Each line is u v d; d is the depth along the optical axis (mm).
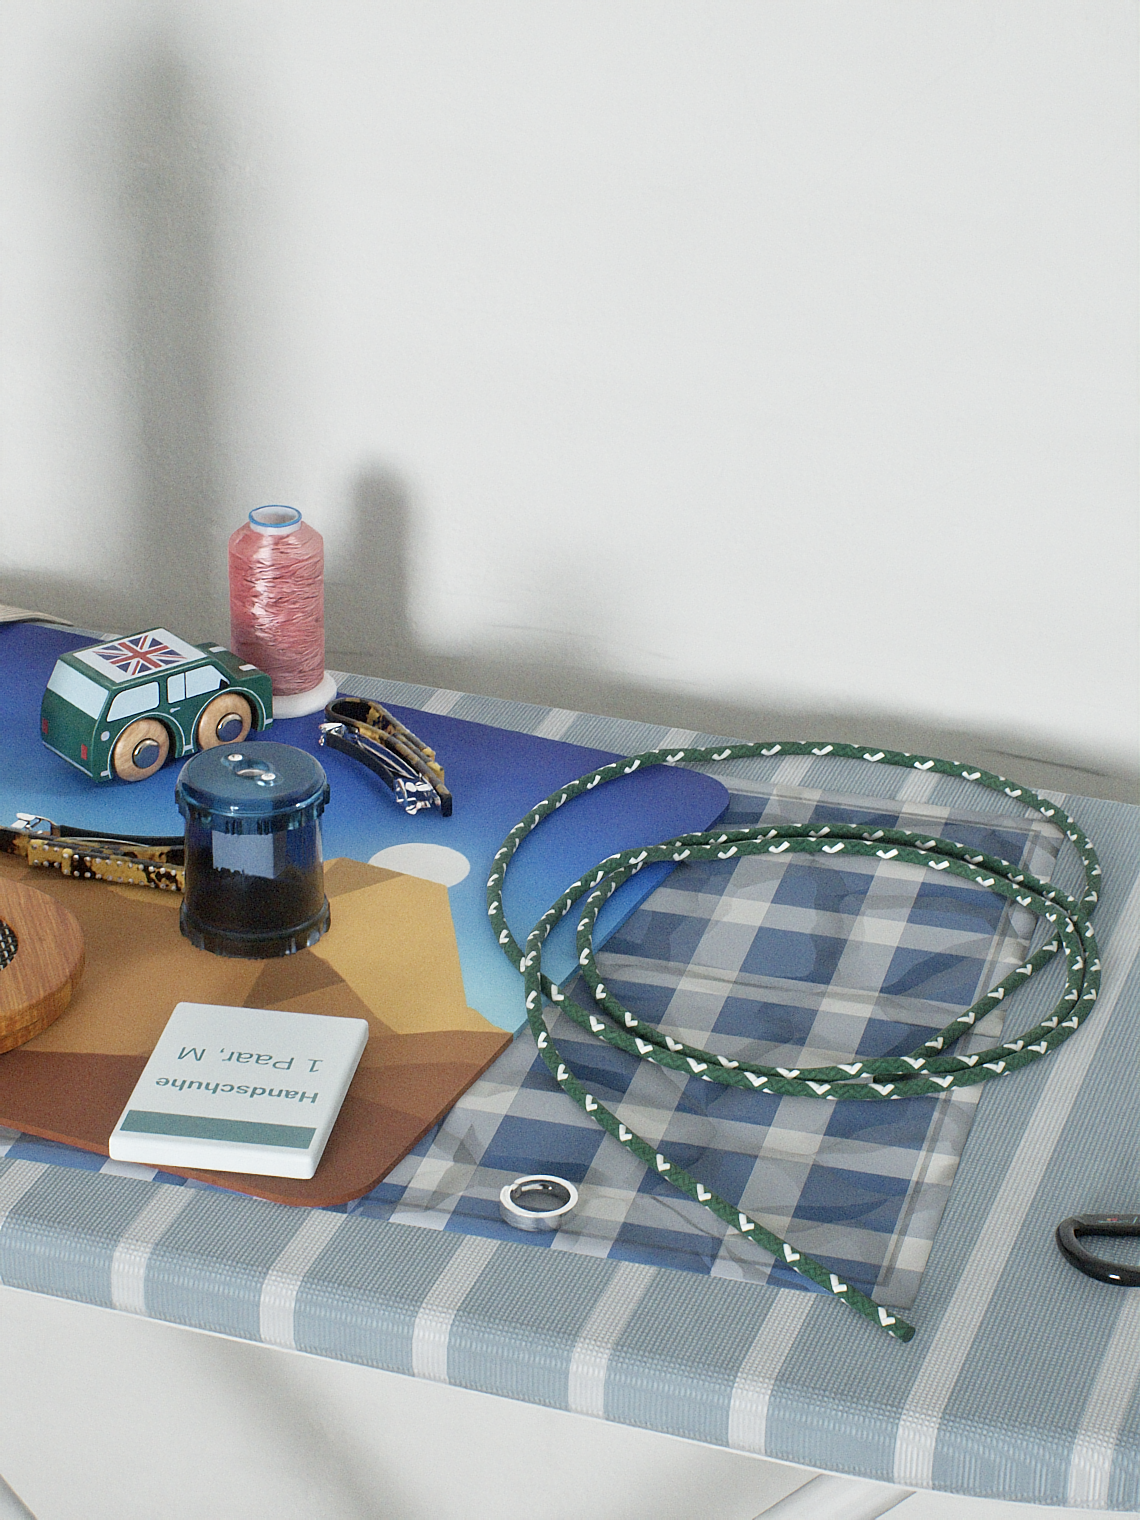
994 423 1284
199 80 1330
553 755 1288
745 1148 1066
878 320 1282
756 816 1255
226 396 1381
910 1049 1118
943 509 1304
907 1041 1122
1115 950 1177
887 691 1342
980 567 1309
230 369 1376
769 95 1260
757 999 1144
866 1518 1196
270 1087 1069
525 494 1357
